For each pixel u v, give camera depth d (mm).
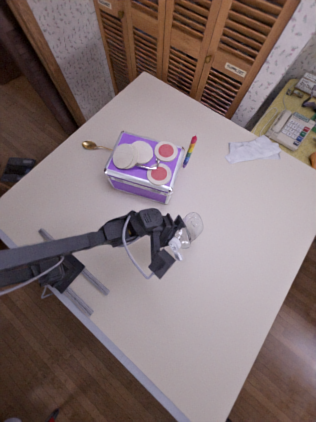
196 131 939
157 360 622
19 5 855
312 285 1460
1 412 1195
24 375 1260
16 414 1193
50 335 1337
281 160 885
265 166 874
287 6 601
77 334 1340
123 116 969
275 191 831
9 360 1287
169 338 643
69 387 1240
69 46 1157
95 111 1691
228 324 658
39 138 1910
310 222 784
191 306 676
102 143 911
